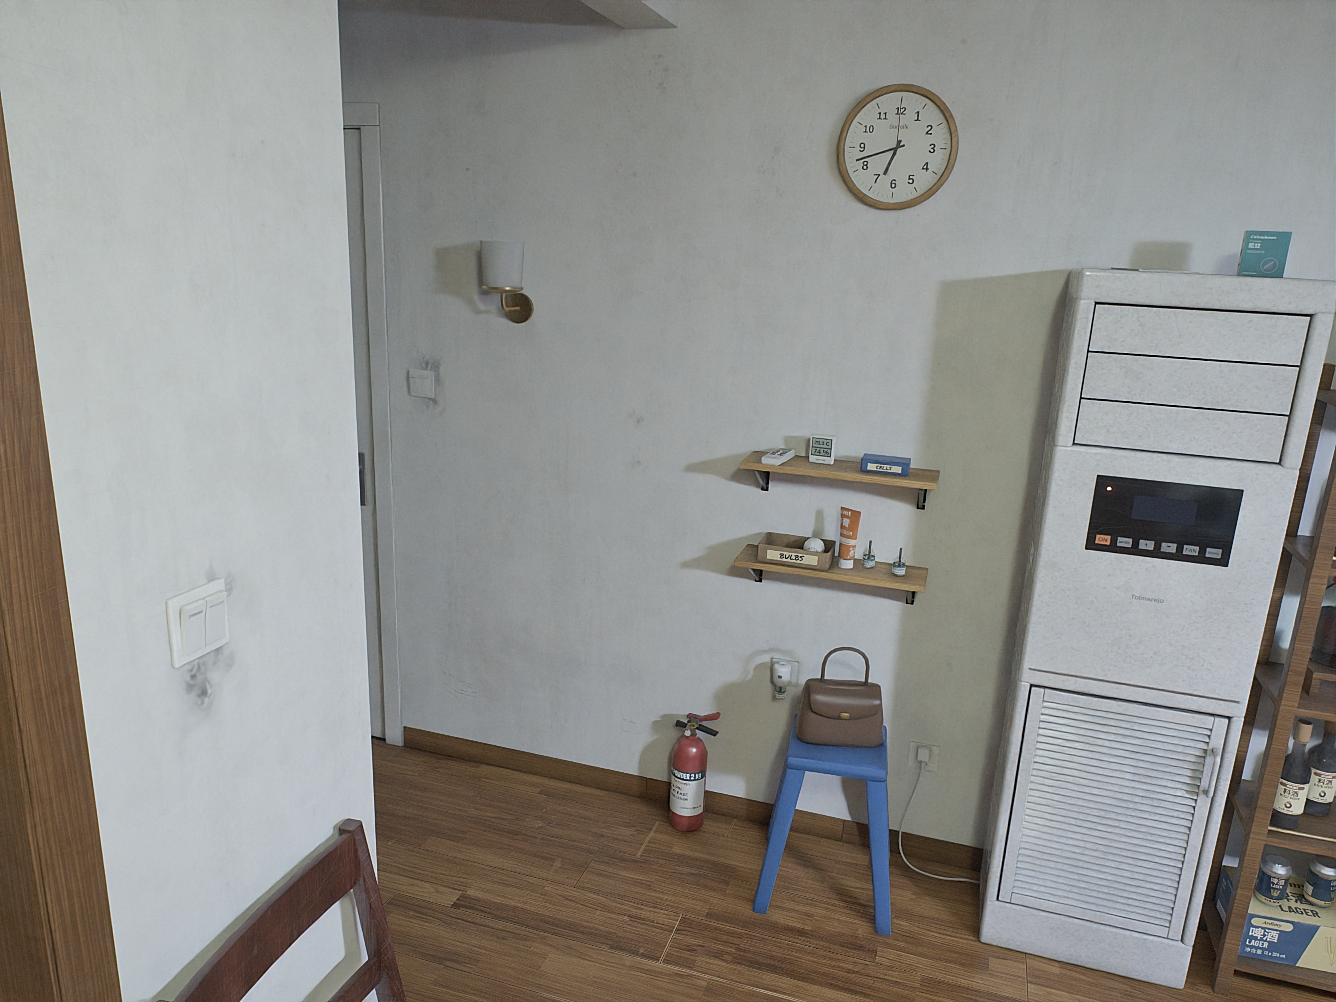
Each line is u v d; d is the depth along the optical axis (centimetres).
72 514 97.2
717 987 235.7
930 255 247.3
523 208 277.5
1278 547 209.9
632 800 312.6
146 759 110.4
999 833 245.5
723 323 268.0
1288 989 243.8
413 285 294.2
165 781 113.5
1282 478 206.3
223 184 110.9
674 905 264.1
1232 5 215.4
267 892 134.1
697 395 275.3
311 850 142.7
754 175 255.7
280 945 132.7
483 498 305.1
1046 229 237.7
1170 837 233.6
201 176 107.7
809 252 256.3
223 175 110.7
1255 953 239.5
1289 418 204.3
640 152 263.4
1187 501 212.9
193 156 106.3
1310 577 211.7
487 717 325.5
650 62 256.7
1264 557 211.2
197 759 118.1
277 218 119.9
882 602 273.7
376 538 321.8
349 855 145.6
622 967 240.7
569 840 290.4
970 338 249.3
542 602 307.8
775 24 245.1
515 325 287.2
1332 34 211.2
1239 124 220.4
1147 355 214.7
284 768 134.3
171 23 101.4
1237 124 220.5
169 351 106.4
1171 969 240.5
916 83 238.6
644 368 278.2
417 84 278.0
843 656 281.3
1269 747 223.4
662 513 287.6
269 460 123.8
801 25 243.3
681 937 252.1
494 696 322.5
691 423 278.0
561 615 306.9
